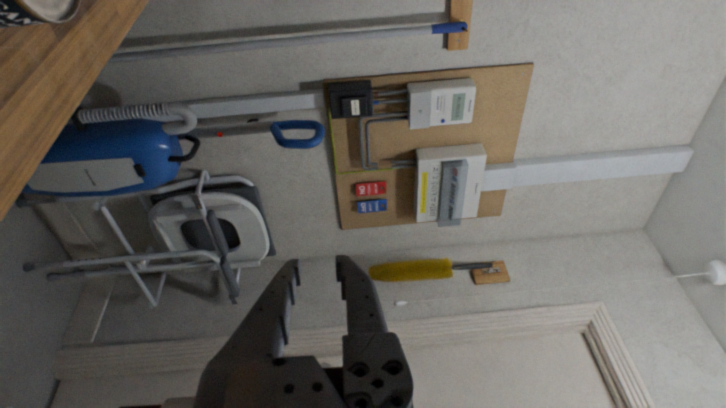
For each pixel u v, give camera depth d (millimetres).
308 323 1760
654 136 1639
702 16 1331
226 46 1231
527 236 1980
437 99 1383
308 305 1818
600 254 1915
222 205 1584
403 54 1354
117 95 1380
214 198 1565
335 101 1369
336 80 1383
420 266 1815
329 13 1255
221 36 1278
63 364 1675
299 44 1244
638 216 1941
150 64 1319
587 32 1344
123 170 1272
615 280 1820
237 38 1285
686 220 1723
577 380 1602
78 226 1730
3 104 359
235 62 1335
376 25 1288
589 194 1825
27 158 381
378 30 1241
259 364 138
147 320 1807
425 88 1371
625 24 1334
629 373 1535
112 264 1919
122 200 1675
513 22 1308
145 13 1218
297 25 1272
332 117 1409
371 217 1808
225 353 155
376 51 1342
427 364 1676
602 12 1304
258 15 1245
